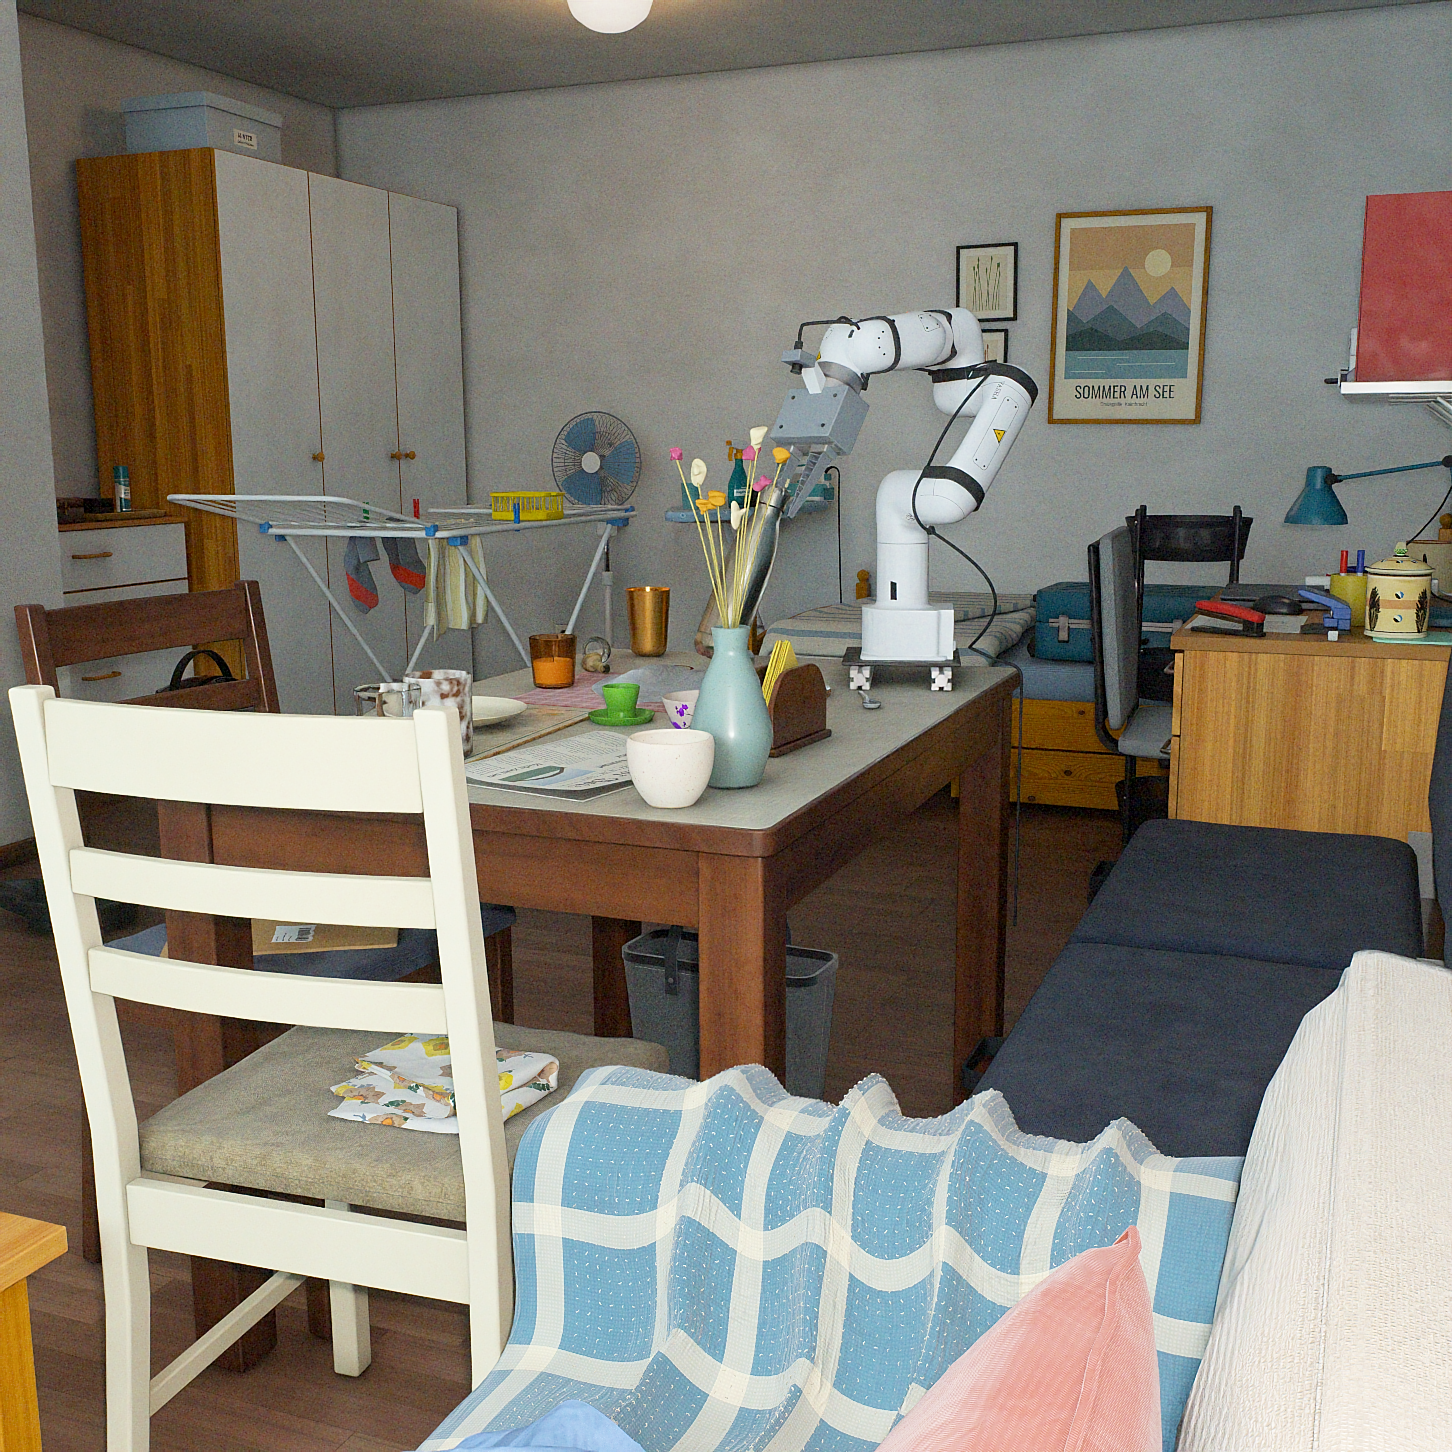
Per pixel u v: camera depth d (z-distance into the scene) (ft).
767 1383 3.651
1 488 13.489
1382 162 17.179
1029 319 18.856
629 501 21.208
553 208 20.908
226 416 17.404
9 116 13.323
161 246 17.340
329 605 19.271
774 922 5.163
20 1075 9.257
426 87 20.561
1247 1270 2.099
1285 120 17.465
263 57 18.901
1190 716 9.781
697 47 18.537
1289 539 18.180
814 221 19.629
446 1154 4.766
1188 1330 3.386
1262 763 9.667
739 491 17.165
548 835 5.251
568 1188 3.936
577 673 8.311
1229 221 17.852
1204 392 18.257
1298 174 17.508
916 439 19.609
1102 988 6.486
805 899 12.705
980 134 18.709
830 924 12.048
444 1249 4.525
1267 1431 1.682
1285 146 17.509
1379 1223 1.935
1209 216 17.876
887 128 19.103
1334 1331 1.717
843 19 17.331
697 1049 8.779
